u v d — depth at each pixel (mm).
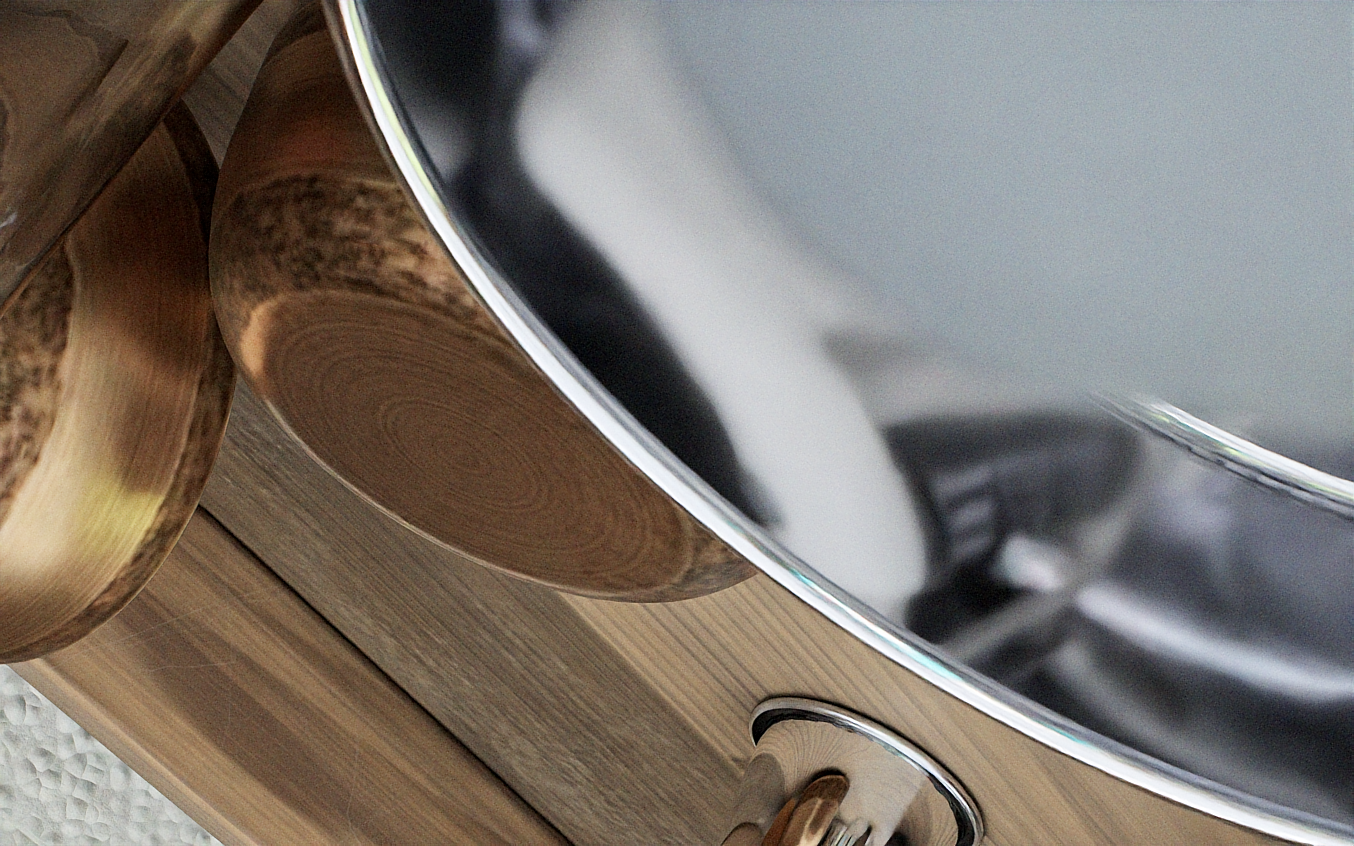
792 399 162
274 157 280
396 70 134
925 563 163
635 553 307
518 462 298
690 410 158
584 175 150
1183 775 157
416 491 319
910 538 163
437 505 320
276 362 302
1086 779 388
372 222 271
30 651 347
